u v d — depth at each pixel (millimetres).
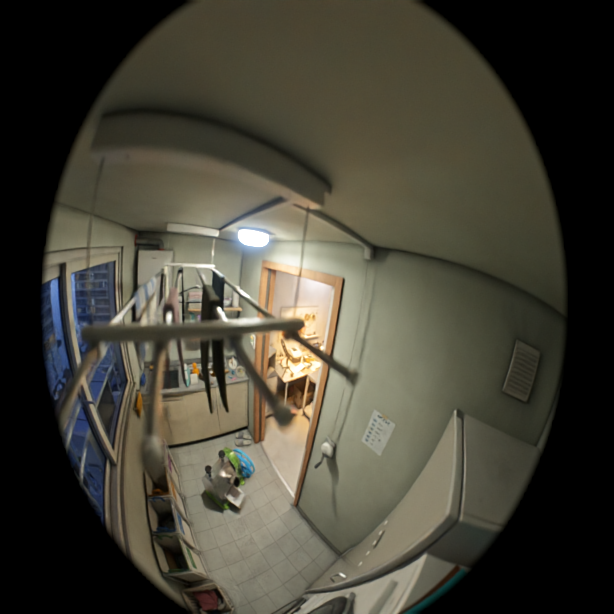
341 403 948
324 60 70
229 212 654
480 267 350
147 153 101
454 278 486
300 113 142
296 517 1224
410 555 126
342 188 317
